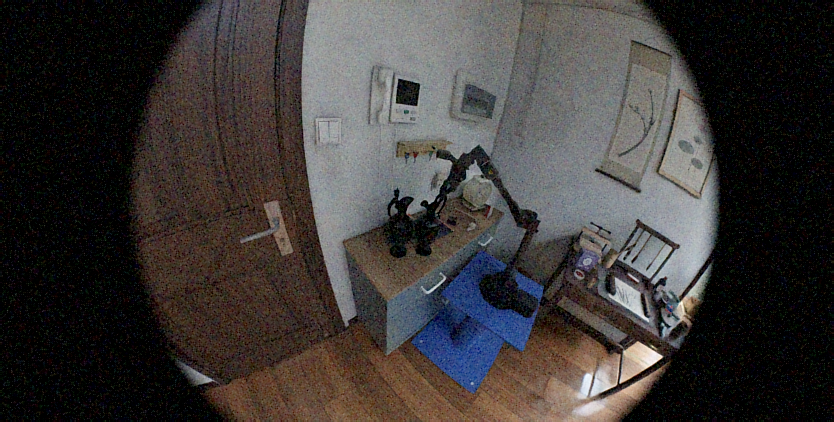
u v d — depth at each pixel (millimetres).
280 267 593
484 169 564
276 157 455
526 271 1414
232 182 389
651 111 575
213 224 366
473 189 1128
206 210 346
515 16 904
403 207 688
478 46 819
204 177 315
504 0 764
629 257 834
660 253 650
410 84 643
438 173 1031
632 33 472
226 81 275
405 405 704
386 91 553
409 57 606
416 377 865
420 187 1005
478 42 805
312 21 342
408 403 717
